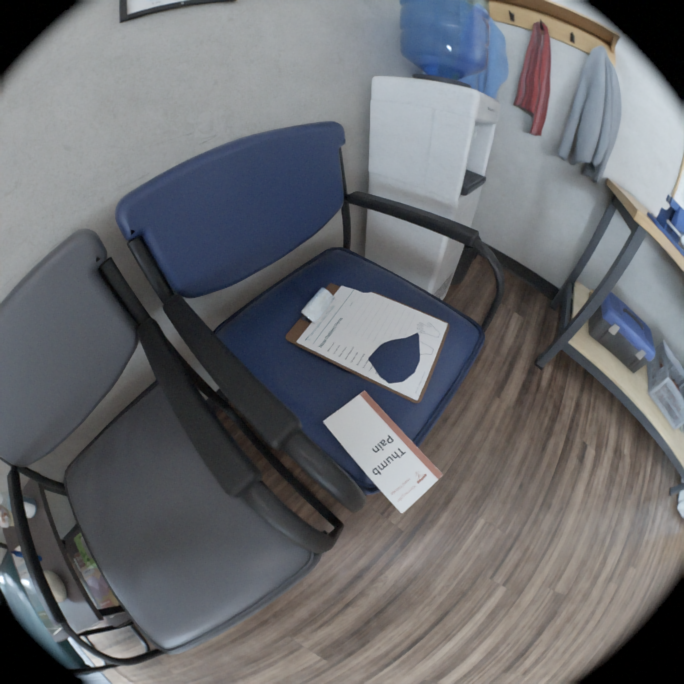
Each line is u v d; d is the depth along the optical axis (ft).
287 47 1.103
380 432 1.449
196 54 0.776
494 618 1.350
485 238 4.614
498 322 3.856
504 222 4.065
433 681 0.857
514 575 1.672
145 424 1.475
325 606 1.762
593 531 1.637
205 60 0.852
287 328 1.940
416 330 1.878
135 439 1.409
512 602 1.429
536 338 3.635
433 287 3.054
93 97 0.529
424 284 3.063
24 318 0.687
